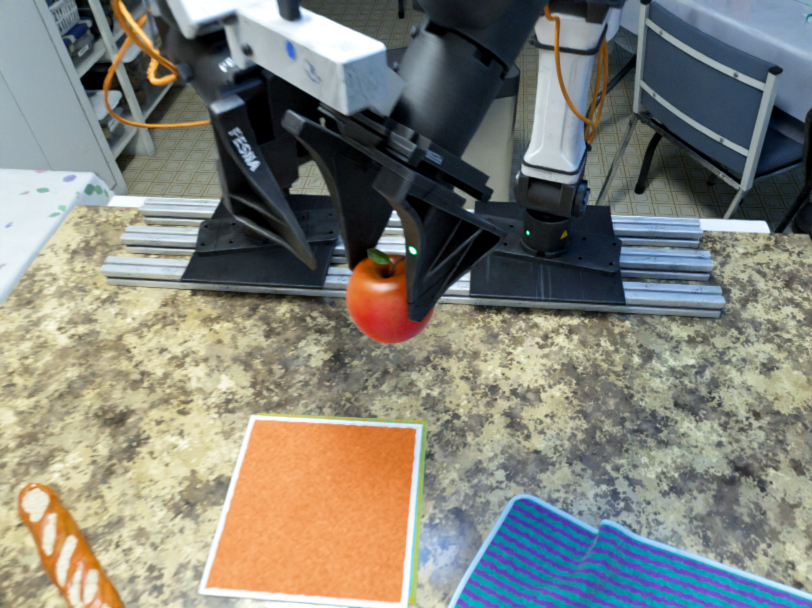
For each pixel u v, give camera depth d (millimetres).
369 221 429
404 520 645
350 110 274
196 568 622
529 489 666
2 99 1827
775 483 660
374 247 444
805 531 625
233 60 445
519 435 711
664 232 896
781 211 2273
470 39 337
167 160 2649
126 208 1027
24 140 1923
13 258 1128
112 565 628
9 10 1833
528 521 640
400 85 329
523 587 596
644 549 616
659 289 818
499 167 1894
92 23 2327
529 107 2831
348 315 847
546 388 754
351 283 417
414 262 362
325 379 775
